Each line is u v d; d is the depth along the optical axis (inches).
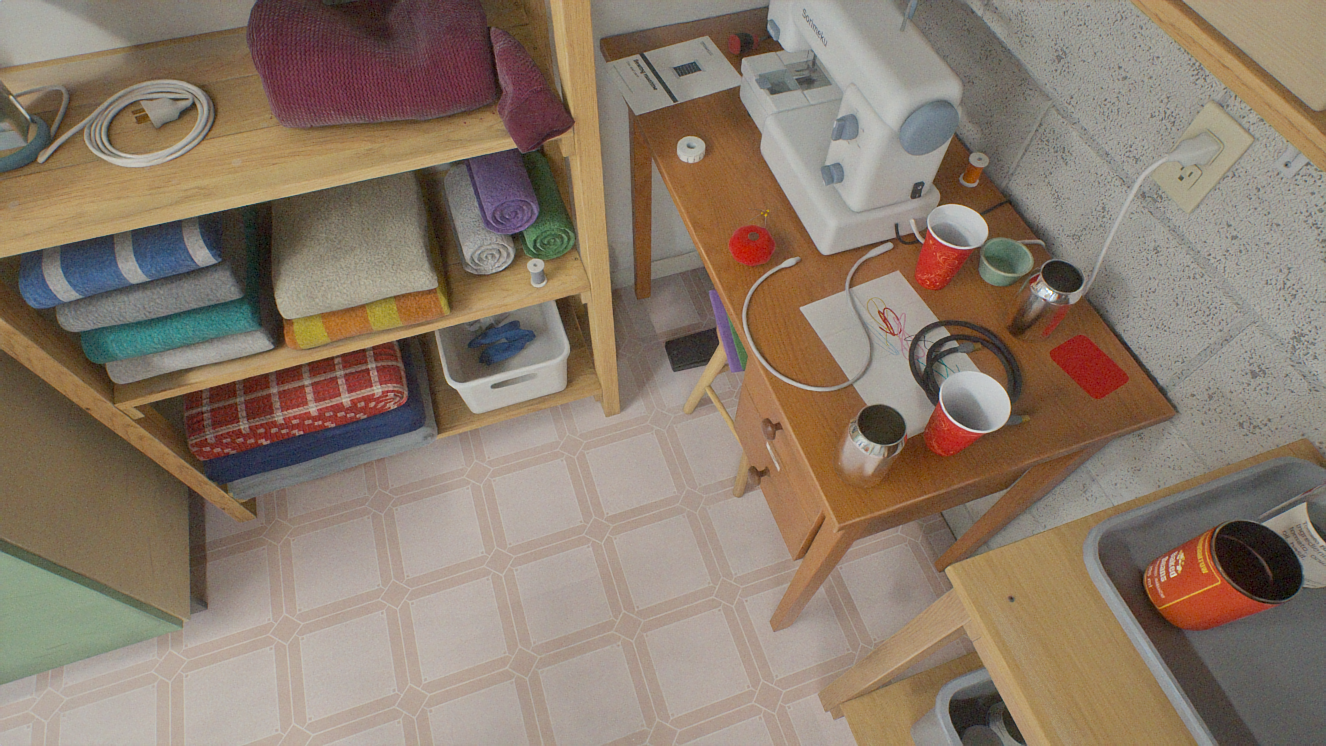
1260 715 26.66
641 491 67.01
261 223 53.23
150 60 43.42
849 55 36.84
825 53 38.95
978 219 39.43
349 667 58.75
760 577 63.14
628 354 74.67
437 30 39.45
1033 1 40.70
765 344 39.99
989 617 28.39
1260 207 32.06
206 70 43.05
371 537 64.29
